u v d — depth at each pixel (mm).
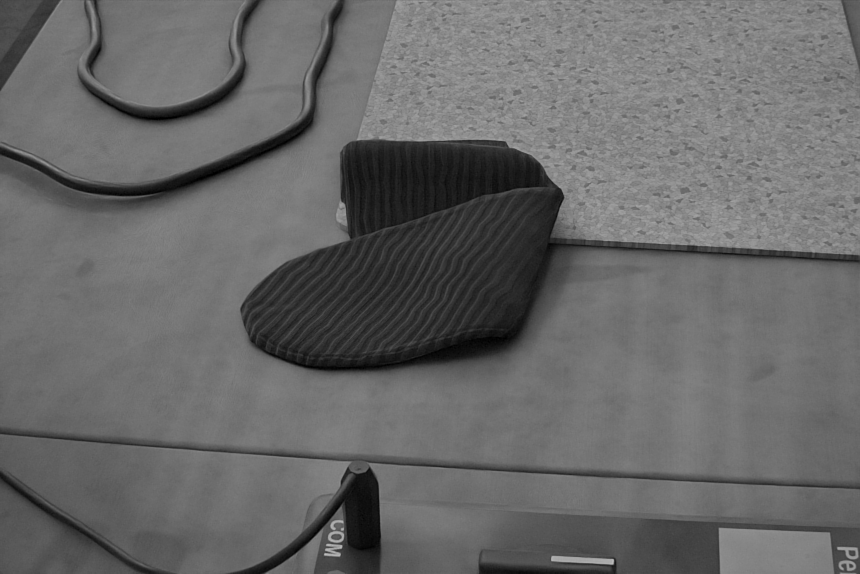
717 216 676
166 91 773
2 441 567
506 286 617
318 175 709
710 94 761
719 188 694
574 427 573
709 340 613
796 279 645
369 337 608
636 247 662
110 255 661
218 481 551
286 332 611
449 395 588
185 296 638
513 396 587
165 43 813
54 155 726
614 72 778
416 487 549
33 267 655
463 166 663
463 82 770
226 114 754
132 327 622
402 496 545
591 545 470
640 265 653
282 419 578
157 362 604
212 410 582
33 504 541
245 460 560
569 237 664
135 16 839
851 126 737
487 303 610
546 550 460
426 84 768
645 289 640
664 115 744
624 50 796
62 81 783
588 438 568
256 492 547
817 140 727
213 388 592
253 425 575
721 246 658
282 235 672
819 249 656
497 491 547
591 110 748
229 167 714
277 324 615
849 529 472
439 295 618
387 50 797
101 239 671
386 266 639
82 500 543
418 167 662
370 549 469
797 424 573
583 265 653
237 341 614
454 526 477
